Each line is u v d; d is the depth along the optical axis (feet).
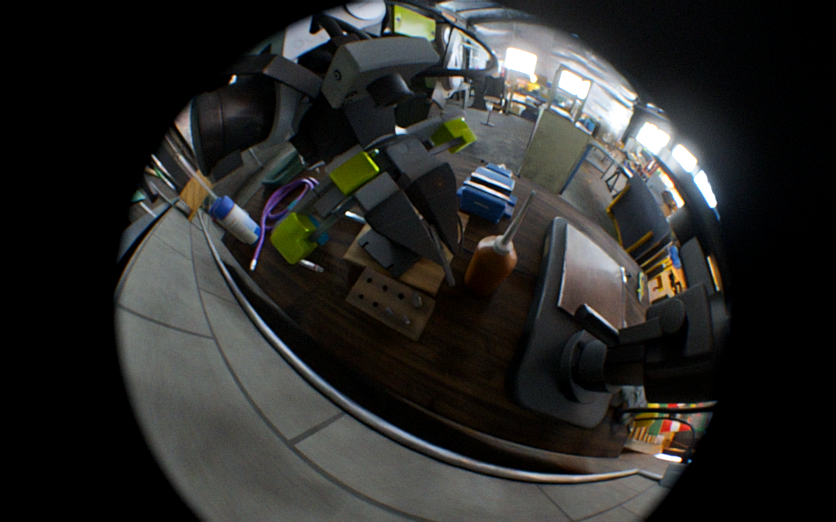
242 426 0.275
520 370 0.804
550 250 1.006
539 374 0.784
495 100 4.969
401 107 0.445
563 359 0.774
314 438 0.488
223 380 0.353
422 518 0.300
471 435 1.386
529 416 0.865
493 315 1.054
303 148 0.213
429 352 1.009
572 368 0.690
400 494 0.402
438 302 1.088
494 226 1.240
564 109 4.686
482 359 0.985
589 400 0.633
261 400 0.459
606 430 0.721
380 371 0.986
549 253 1.005
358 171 0.240
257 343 0.824
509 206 1.245
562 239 1.013
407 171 0.279
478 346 1.007
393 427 0.821
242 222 1.020
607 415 0.765
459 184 1.387
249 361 0.607
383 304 0.935
